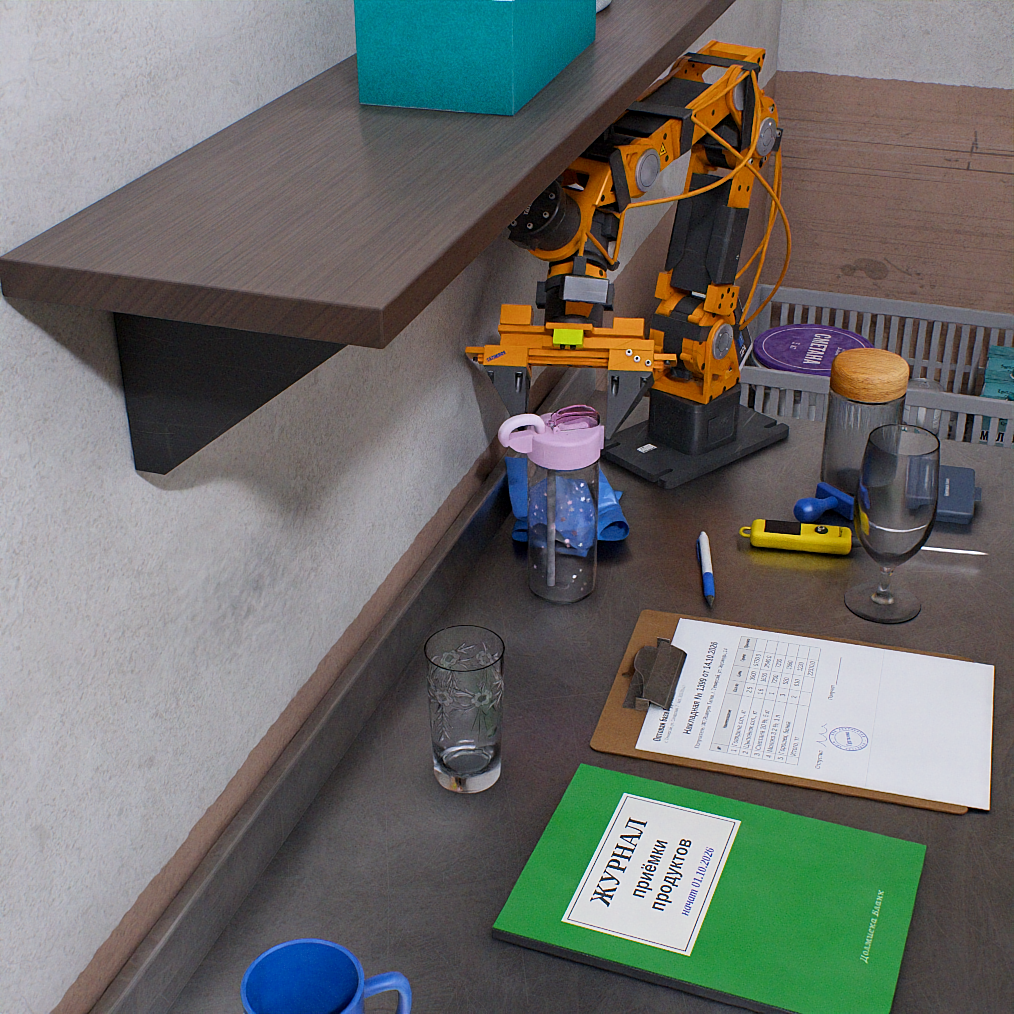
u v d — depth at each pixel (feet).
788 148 10.112
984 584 5.212
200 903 3.713
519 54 3.377
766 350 9.417
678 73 5.372
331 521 4.264
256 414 3.730
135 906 3.546
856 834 4.104
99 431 3.088
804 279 10.498
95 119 2.906
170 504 3.405
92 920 3.370
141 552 3.319
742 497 5.733
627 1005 3.648
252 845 3.946
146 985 3.516
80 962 3.350
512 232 4.769
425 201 2.913
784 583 5.225
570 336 4.873
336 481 4.253
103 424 3.098
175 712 3.580
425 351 4.742
